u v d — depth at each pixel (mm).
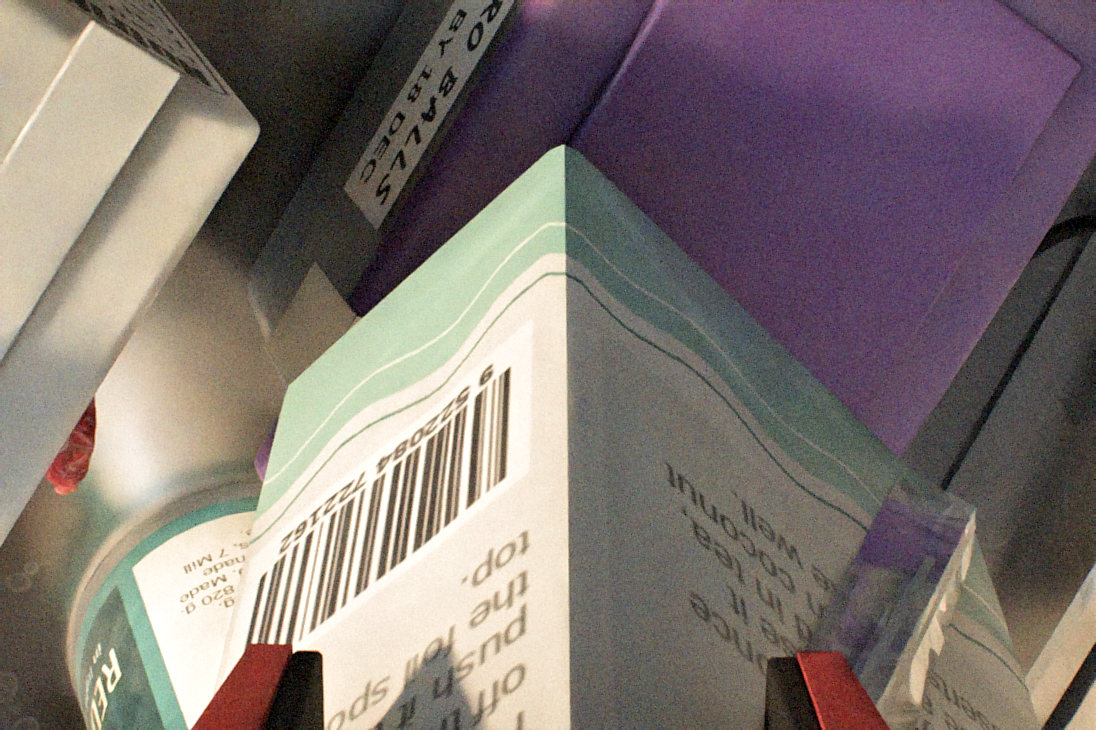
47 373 290
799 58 417
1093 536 557
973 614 187
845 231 438
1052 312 605
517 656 119
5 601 515
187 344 506
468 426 153
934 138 438
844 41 419
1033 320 609
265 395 520
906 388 466
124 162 280
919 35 426
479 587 130
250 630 158
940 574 171
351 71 494
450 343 172
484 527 137
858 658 149
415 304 187
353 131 477
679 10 402
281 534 169
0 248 278
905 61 427
